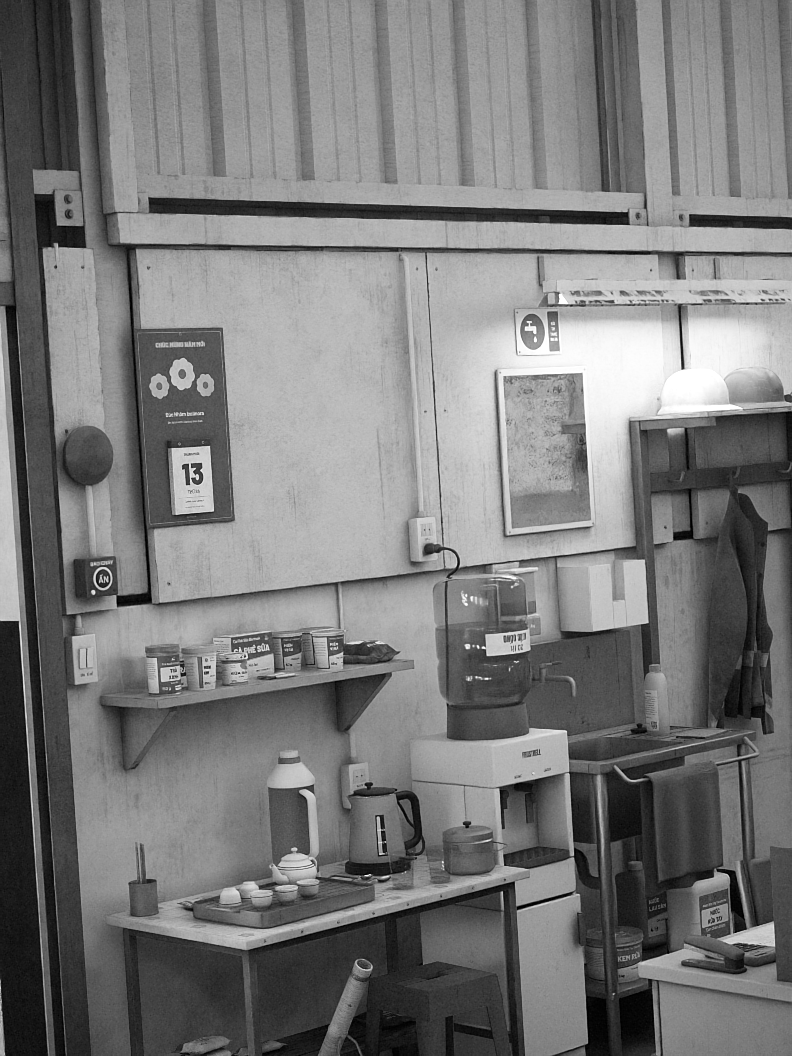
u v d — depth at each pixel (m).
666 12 7.937
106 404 6.085
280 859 6.274
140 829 6.139
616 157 7.718
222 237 6.291
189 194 6.299
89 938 6.022
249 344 6.377
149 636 6.168
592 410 7.342
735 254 8.202
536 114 7.494
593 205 7.426
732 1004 4.569
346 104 6.901
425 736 6.695
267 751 6.444
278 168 6.715
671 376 7.450
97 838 6.044
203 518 6.251
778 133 8.340
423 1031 6.014
